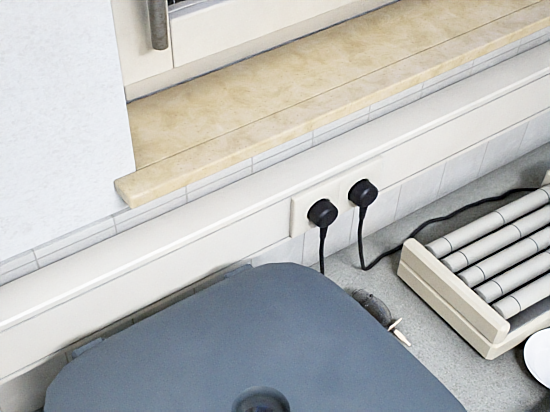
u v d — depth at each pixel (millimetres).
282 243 1112
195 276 1038
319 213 1065
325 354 870
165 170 934
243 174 1049
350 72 1079
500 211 1287
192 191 1010
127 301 986
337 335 890
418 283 1246
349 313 913
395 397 835
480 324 1153
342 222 1286
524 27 1163
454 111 1160
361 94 1046
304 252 1276
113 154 896
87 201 921
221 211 1006
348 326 899
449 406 832
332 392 836
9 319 883
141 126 990
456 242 1242
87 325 970
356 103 1038
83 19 761
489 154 1437
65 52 772
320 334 890
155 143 968
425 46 1126
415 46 1125
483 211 1414
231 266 1074
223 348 873
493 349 1159
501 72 1228
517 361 1195
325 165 1072
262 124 998
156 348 874
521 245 1235
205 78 1062
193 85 1051
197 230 982
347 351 874
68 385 841
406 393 839
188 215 1000
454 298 1180
